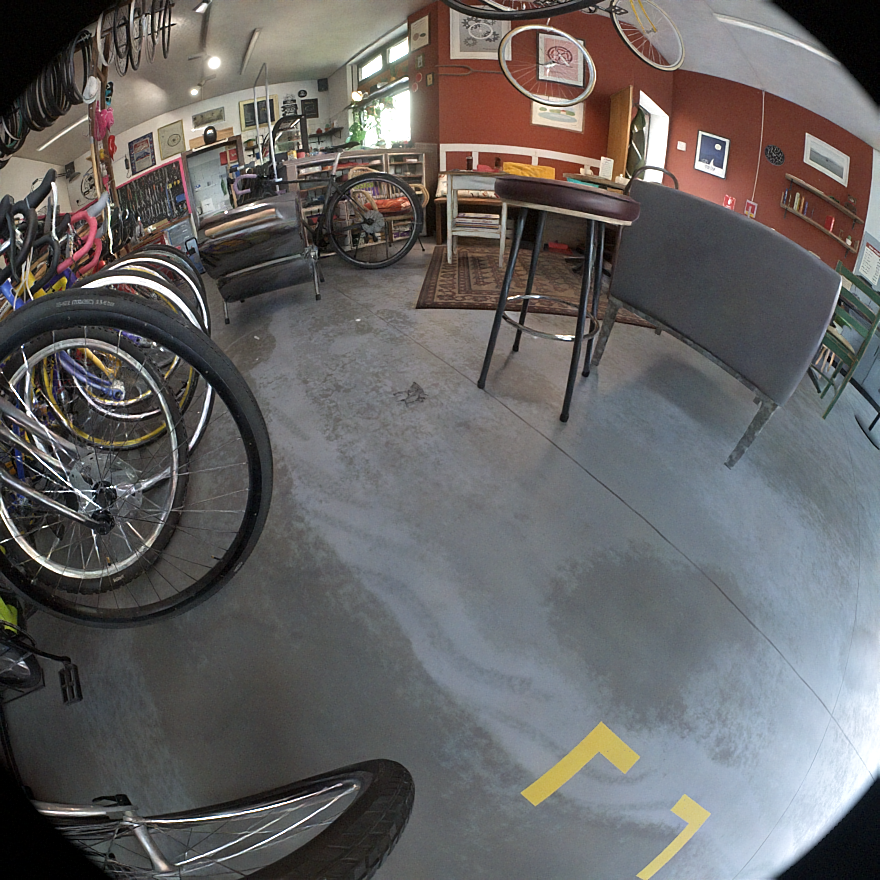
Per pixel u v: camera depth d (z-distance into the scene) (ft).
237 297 4.924
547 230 8.640
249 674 1.460
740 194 6.103
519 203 1.903
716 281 1.933
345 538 2.217
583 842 0.658
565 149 7.148
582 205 1.639
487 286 5.588
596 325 2.759
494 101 6.253
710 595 1.723
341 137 11.631
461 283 5.692
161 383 2.067
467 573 2.042
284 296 5.776
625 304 2.988
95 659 1.115
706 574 1.849
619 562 2.026
